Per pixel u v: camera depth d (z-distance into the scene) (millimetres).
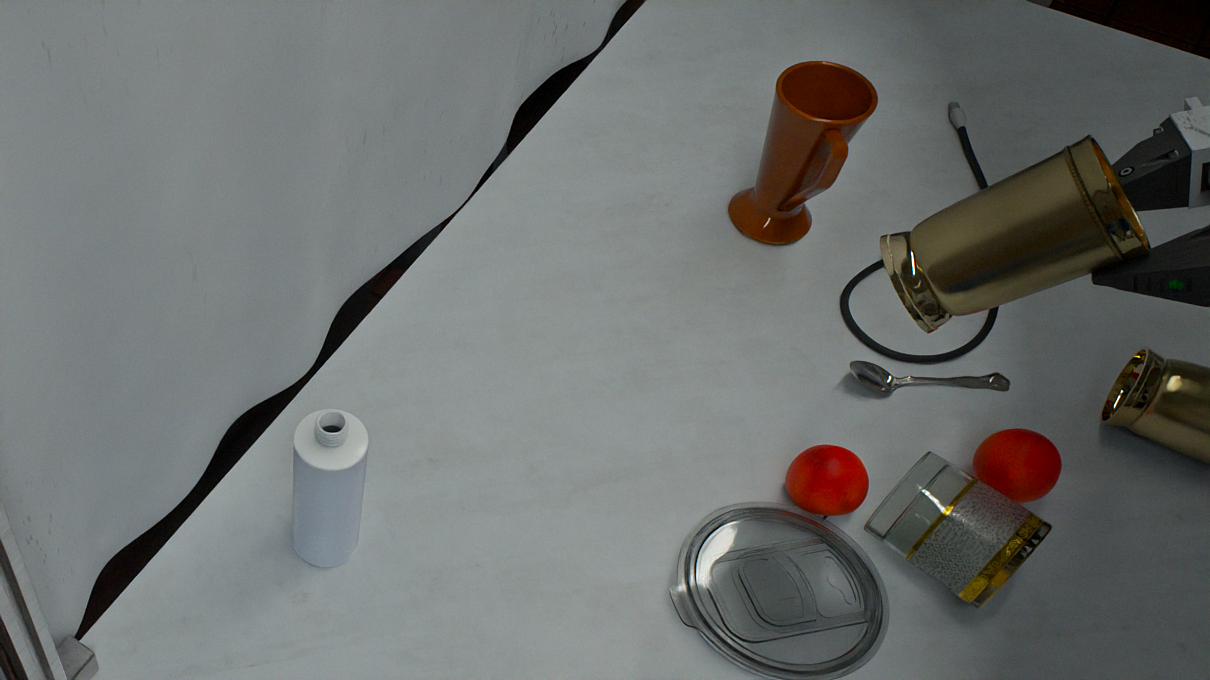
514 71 1098
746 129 1179
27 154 607
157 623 904
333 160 868
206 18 663
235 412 1001
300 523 886
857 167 1140
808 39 1252
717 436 973
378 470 973
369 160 958
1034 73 1202
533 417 994
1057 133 1152
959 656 854
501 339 1044
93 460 833
